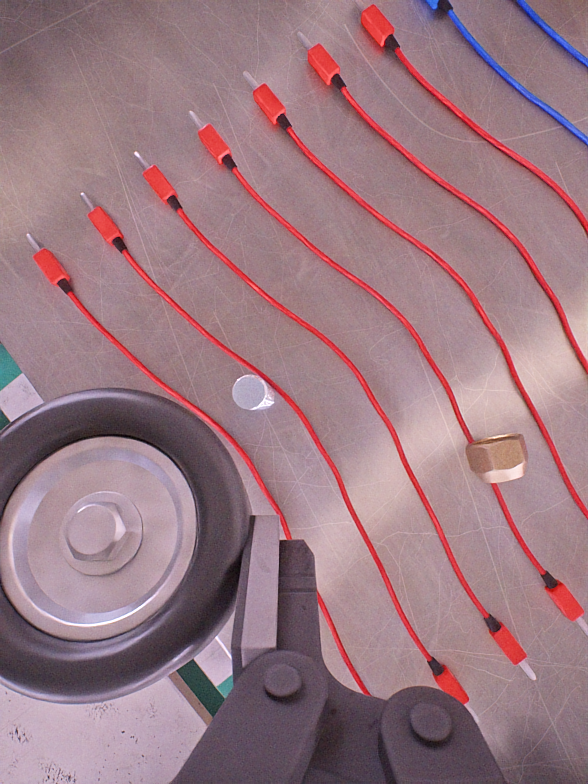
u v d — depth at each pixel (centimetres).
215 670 86.4
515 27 28.4
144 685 8.7
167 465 10.5
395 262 28.0
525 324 27.7
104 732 32.7
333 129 28.4
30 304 28.5
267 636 7.6
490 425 27.6
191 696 33.5
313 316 28.0
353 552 27.5
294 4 28.8
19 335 28.4
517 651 26.2
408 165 28.2
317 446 27.5
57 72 29.0
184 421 10.3
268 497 27.4
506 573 27.2
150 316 28.3
